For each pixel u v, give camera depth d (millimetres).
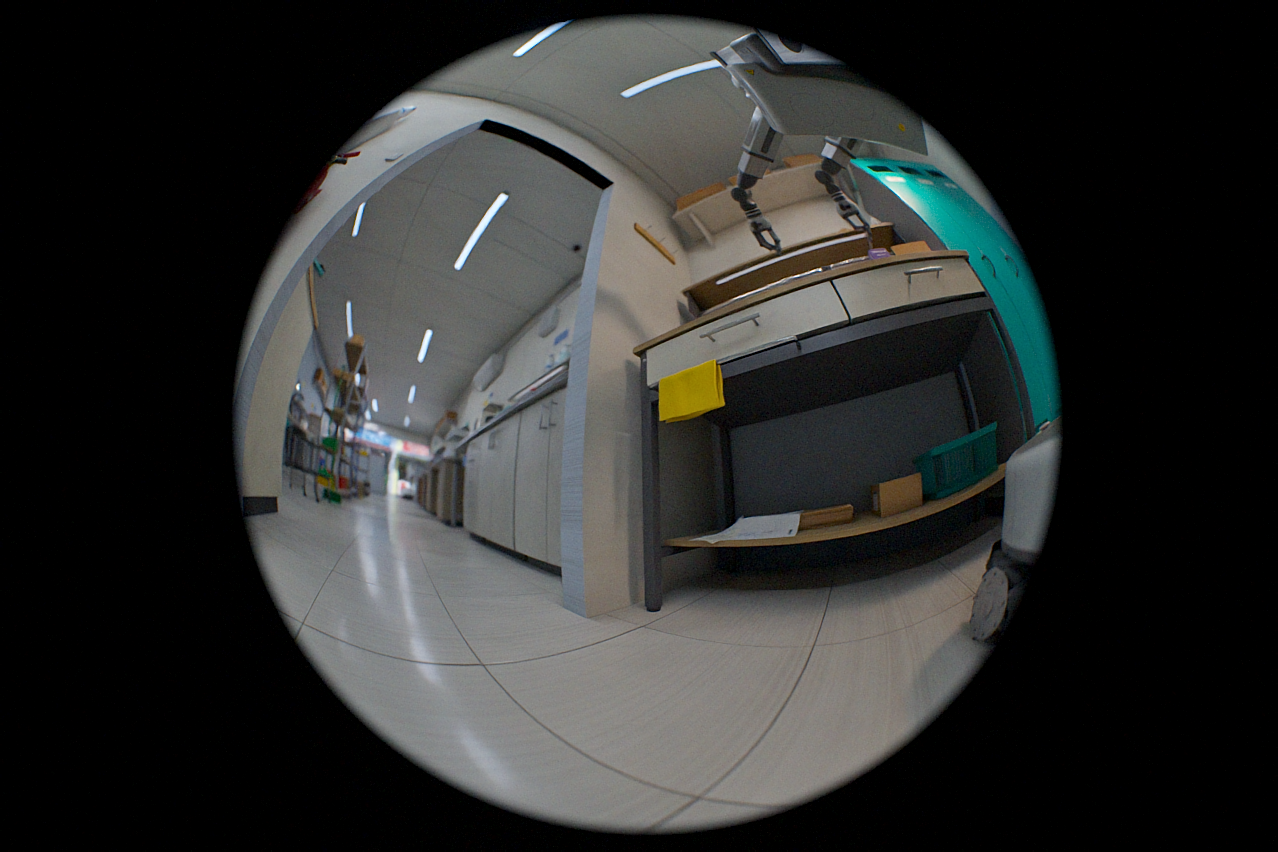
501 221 1858
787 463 1065
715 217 1458
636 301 1077
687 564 967
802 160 863
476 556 1172
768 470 1114
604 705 215
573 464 739
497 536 1361
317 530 316
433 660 188
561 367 2090
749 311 667
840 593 516
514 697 187
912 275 347
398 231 1341
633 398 930
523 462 1281
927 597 217
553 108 726
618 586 697
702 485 1165
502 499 1381
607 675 309
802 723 99
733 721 154
